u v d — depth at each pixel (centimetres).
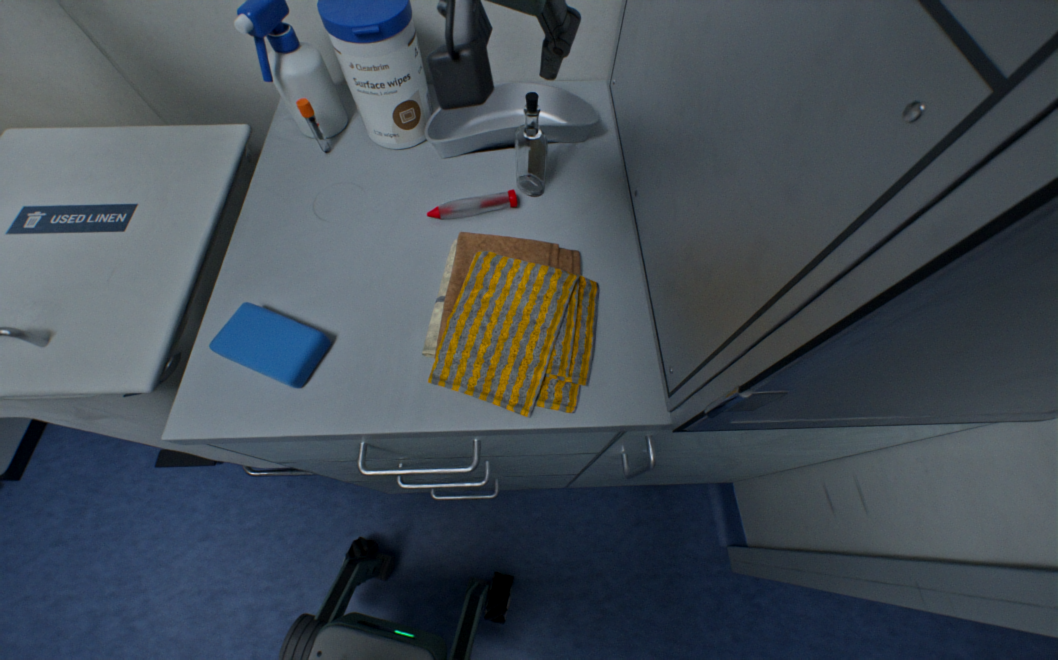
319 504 123.1
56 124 73.7
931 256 15.9
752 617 111.0
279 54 53.3
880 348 23.7
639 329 48.7
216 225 58.1
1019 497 49.6
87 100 69.9
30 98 69.3
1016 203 13.2
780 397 32.5
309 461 61.7
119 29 60.4
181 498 123.8
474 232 55.0
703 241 34.7
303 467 66.9
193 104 71.1
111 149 63.1
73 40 61.5
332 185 58.6
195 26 60.3
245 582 114.4
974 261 15.5
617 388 45.5
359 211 56.5
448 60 18.6
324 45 63.2
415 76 54.3
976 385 31.2
